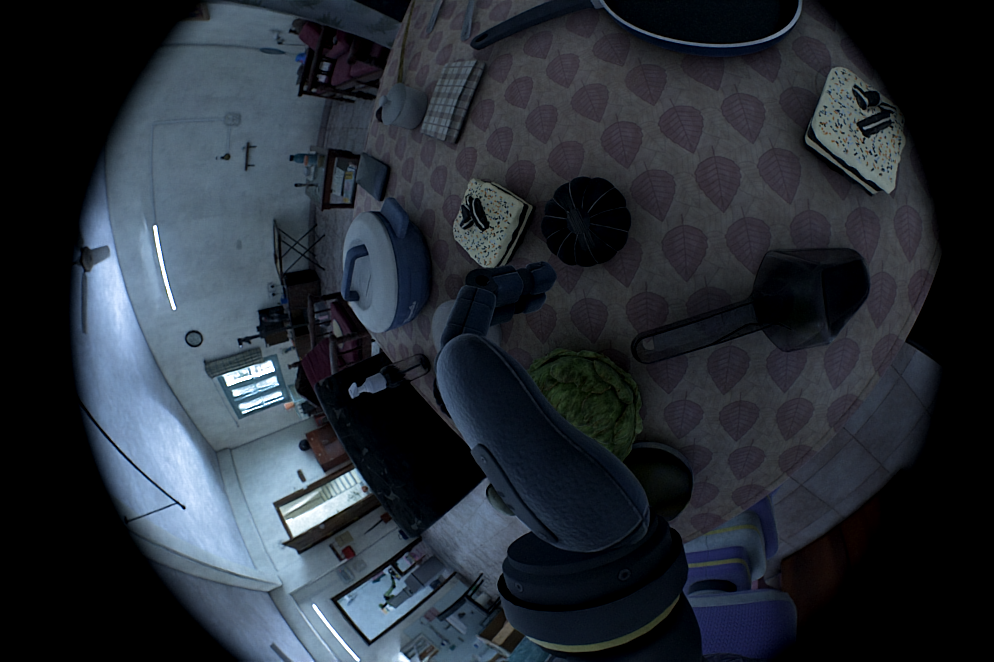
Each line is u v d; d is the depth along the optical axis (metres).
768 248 0.144
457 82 0.264
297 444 4.081
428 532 3.293
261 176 2.167
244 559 1.603
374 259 0.323
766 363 0.158
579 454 0.061
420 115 0.327
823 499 0.442
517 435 0.066
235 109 1.429
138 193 0.849
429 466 0.429
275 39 1.096
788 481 0.572
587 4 0.145
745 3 0.072
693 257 0.185
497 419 0.068
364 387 0.357
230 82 1.179
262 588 1.403
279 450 3.754
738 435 0.179
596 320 0.252
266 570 1.794
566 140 0.226
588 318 0.257
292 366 1.684
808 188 0.109
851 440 0.392
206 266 2.017
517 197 0.255
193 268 1.857
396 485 0.383
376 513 3.708
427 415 0.515
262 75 1.431
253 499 2.679
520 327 0.311
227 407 2.833
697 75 0.135
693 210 0.176
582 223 0.195
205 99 1.054
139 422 0.869
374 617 3.391
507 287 0.126
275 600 1.471
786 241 0.133
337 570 2.499
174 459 1.307
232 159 1.738
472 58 0.260
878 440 0.295
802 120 0.093
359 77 1.096
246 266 2.540
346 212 2.291
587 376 0.193
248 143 1.734
